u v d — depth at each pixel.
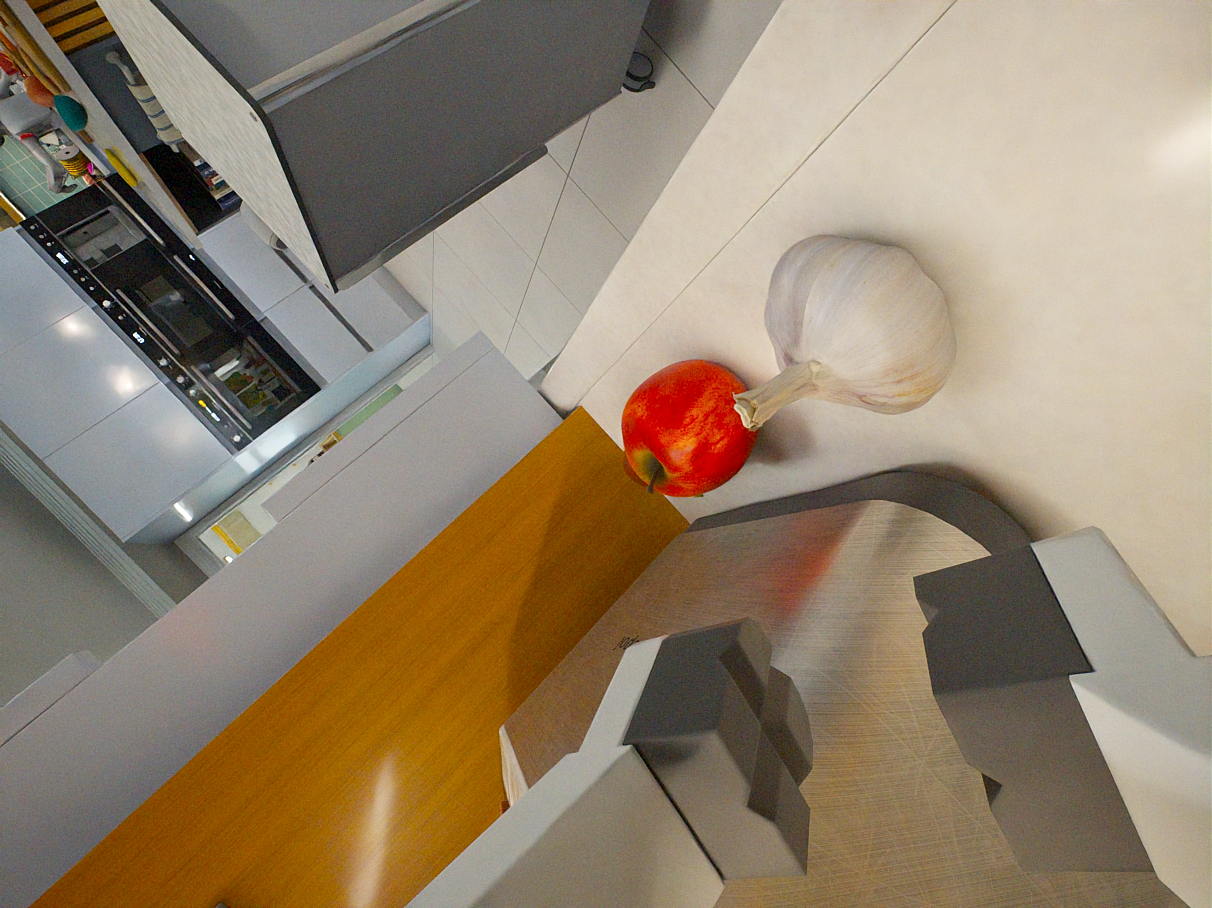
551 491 0.449
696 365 0.280
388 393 6.835
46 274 3.365
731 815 0.052
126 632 3.175
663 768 0.052
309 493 0.441
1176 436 0.161
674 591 0.312
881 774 0.167
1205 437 0.156
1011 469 0.210
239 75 0.687
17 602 2.616
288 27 0.717
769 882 0.154
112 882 0.332
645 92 1.412
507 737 0.325
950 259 0.173
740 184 0.209
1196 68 0.112
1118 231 0.139
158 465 3.355
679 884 0.053
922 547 0.196
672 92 1.356
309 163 0.806
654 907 0.051
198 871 0.344
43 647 2.522
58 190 3.405
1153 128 0.122
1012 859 0.173
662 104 1.401
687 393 0.266
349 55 0.723
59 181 3.320
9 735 0.365
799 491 0.324
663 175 1.561
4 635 2.383
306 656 0.381
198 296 3.579
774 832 0.051
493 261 2.693
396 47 0.762
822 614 0.192
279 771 0.365
